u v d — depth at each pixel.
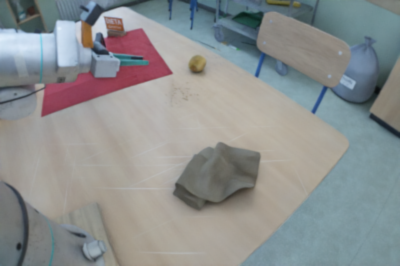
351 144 1.440
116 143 0.494
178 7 3.085
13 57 0.313
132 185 0.427
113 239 0.357
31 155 0.470
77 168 0.450
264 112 0.554
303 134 0.507
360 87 1.563
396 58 1.518
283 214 0.387
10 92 0.360
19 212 0.184
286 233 1.076
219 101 0.580
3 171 0.438
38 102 0.596
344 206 1.152
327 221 1.103
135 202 0.404
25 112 0.420
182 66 0.686
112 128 0.524
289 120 0.536
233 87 0.617
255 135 0.507
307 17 1.980
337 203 1.167
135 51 0.755
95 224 0.360
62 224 0.351
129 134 0.511
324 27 1.902
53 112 0.564
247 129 0.518
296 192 0.414
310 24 1.887
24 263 0.171
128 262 0.333
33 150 0.480
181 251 0.348
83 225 0.358
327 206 1.160
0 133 0.516
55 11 2.533
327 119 1.596
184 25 2.637
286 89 1.817
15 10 2.165
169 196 0.413
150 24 0.909
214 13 2.900
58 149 0.483
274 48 0.859
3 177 0.427
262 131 0.514
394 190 1.190
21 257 0.167
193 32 2.499
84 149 0.483
